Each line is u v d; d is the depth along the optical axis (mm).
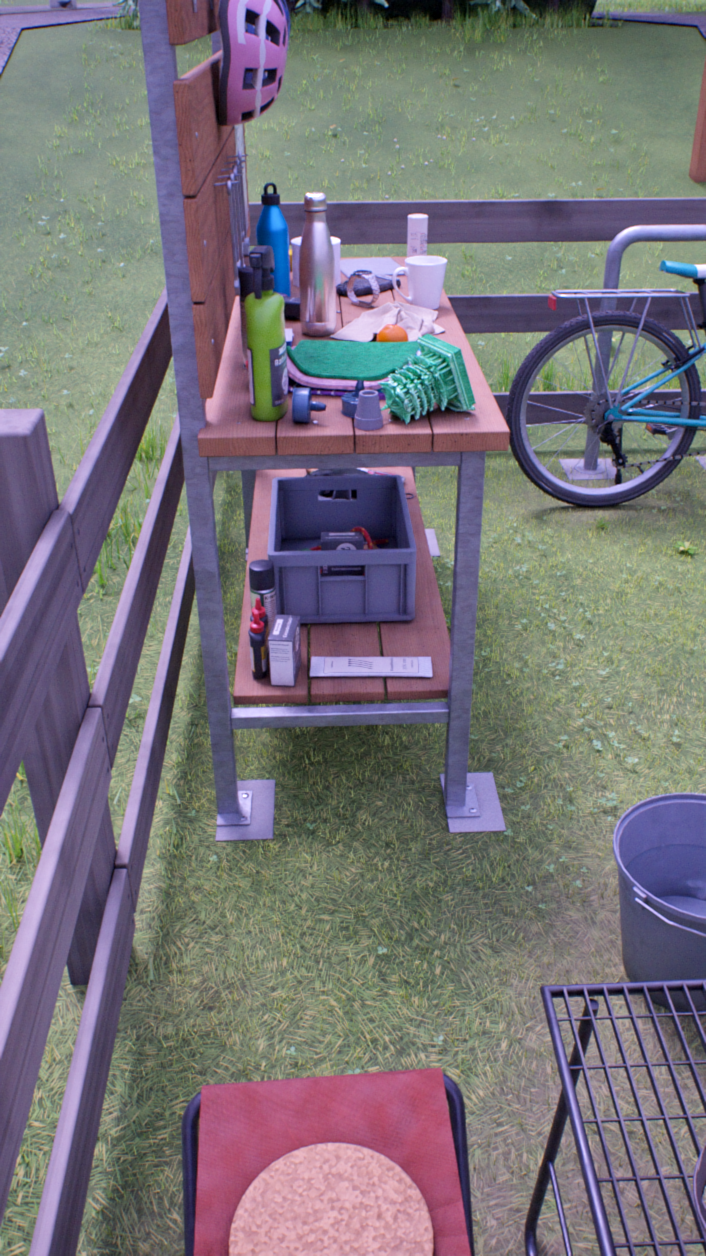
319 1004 1712
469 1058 1625
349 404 1717
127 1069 1609
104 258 4634
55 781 1528
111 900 1614
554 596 2868
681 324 3593
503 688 2489
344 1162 1026
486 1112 1546
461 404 1714
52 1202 1211
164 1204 1430
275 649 1988
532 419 3741
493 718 2386
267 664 2097
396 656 2121
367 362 1879
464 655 1932
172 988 1740
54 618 1265
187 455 1709
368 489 2485
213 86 1782
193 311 1554
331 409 1761
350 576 2177
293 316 2231
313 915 1877
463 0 7314
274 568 2147
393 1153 1043
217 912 1884
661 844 1791
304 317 2115
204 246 1560
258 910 1888
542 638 2681
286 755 2272
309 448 1671
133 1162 1481
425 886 1938
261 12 1731
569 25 6836
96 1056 1422
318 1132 1062
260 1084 1105
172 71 1428
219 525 3256
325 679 2050
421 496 3440
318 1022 1682
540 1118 1538
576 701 2442
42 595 1214
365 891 1927
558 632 2706
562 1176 1462
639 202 3385
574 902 1903
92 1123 1388
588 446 3574
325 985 1745
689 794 1763
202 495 1746
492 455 3743
